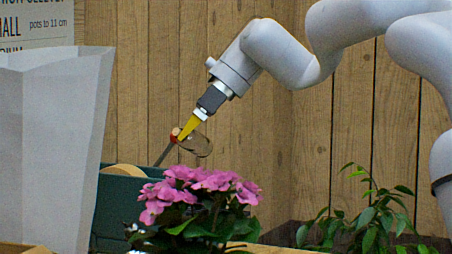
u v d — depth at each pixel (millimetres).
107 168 1939
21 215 1490
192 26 2596
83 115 1509
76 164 1526
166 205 1329
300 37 3212
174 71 2527
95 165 1603
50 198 1514
